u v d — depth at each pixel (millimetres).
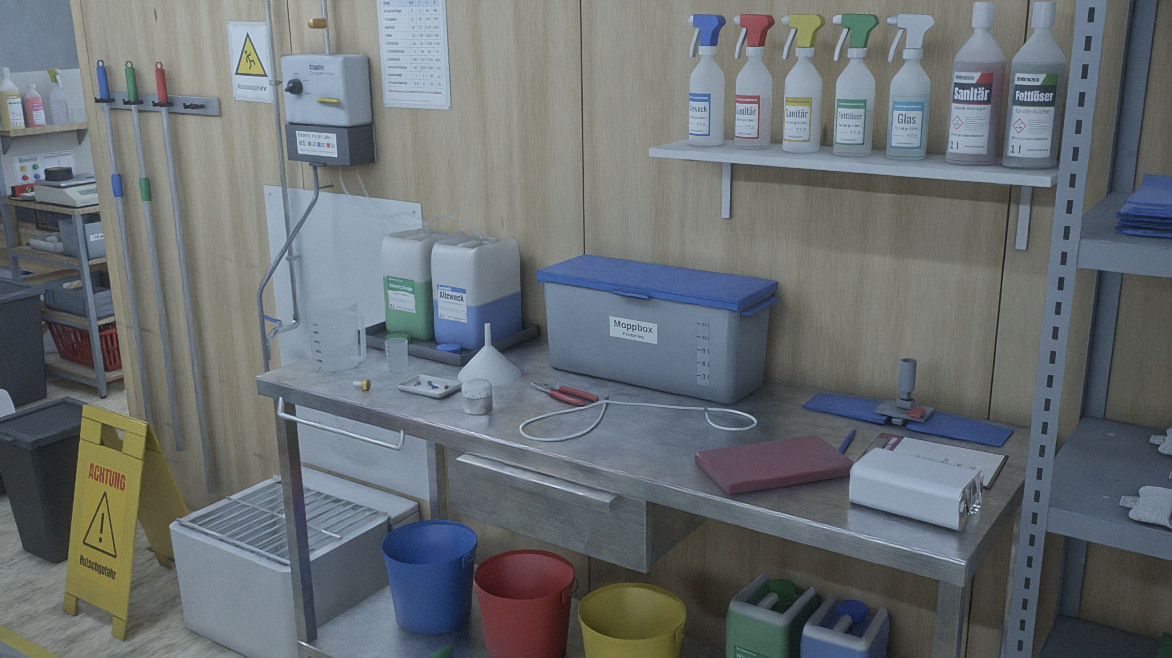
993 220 2102
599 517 2050
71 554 3241
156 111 3458
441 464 3049
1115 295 2007
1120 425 2034
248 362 3510
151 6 3346
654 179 2501
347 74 2840
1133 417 2047
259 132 3212
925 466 1813
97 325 5449
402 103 2869
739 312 2236
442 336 2691
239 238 3382
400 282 2727
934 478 1768
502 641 2569
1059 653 2076
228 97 3250
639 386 2416
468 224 2847
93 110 3644
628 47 2455
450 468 2242
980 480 1808
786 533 1822
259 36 3109
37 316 4919
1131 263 1567
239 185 3321
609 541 2051
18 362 4889
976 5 1916
